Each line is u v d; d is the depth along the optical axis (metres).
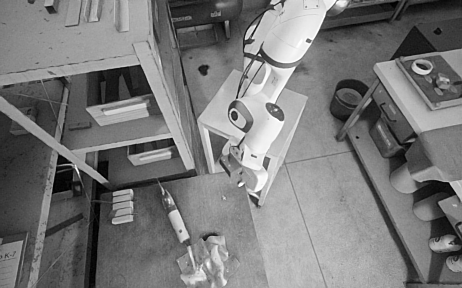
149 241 0.937
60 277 0.913
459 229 1.132
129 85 0.877
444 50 1.567
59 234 0.989
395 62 1.421
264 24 0.797
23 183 0.800
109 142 0.819
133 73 0.905
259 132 0.735
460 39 1.612
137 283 0.870
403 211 1.593
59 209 1.039
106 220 0.981
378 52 2.588
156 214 0.986
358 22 2.719
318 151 2.045
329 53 2.604
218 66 2.560
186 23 2.533
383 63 1.420
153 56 0.554
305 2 0.555
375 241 1.694
